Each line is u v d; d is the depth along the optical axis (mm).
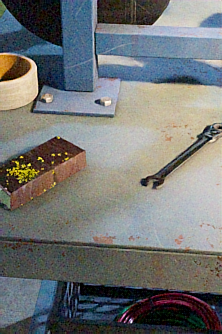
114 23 813
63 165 661
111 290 1435
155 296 1350
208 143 729
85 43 778
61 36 831
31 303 1681
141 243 591
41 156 669
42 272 621
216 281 604
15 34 978
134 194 651
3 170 649
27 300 1690
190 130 752
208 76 864
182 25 1006
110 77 851
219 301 1419
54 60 904
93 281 621
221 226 610
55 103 794
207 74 869
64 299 1215
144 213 626
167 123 764
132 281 615
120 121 768
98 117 776
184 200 643
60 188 659
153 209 631
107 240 594
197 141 732
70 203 639
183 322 1362
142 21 808
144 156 707
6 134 744
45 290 1466
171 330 1058
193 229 607
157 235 600
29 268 620
